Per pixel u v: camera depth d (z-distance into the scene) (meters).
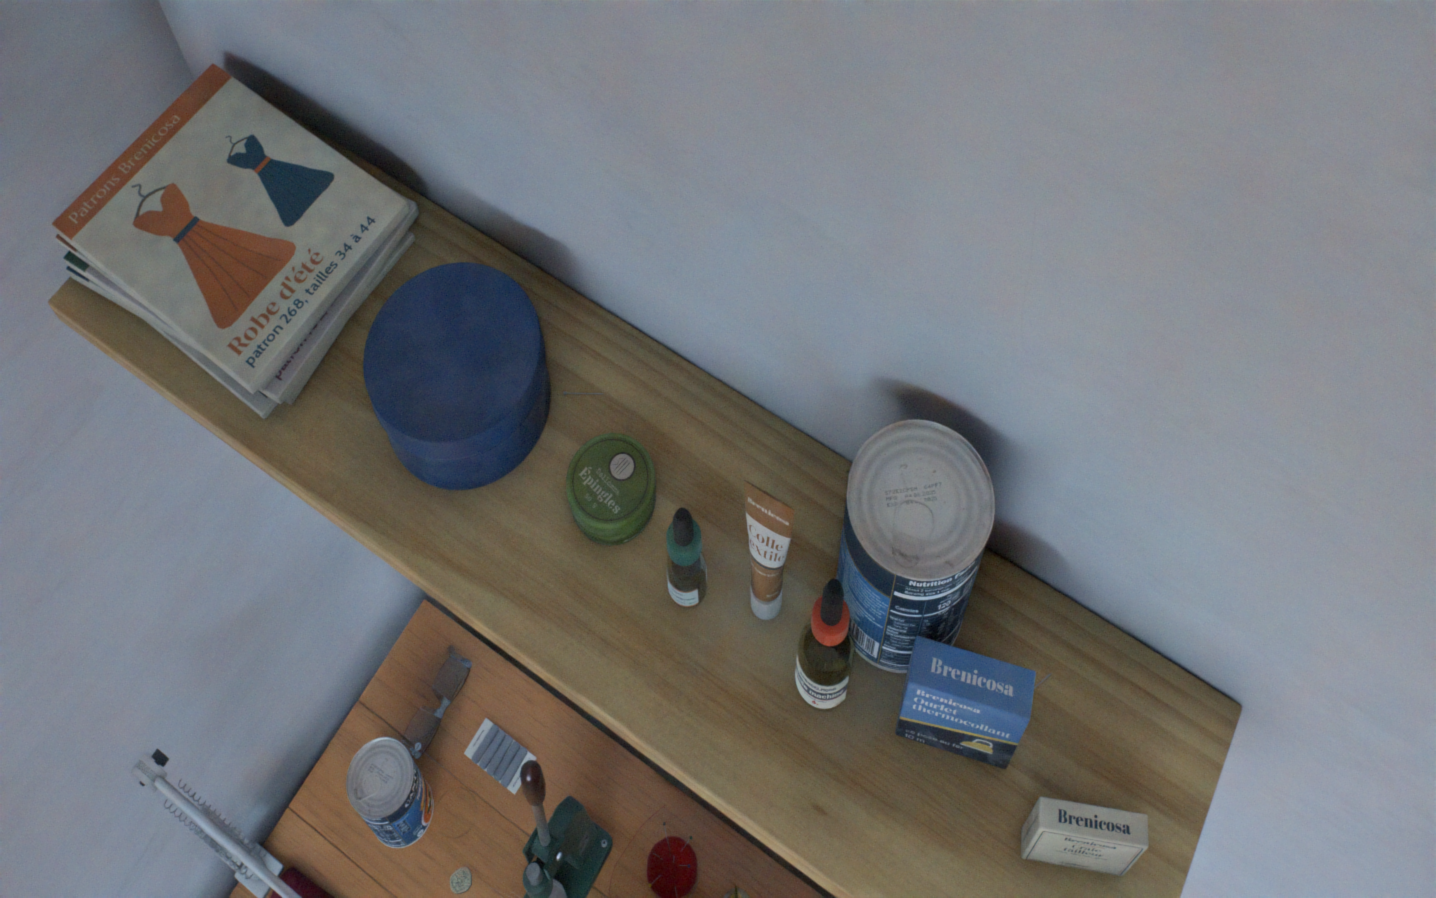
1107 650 0.760
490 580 0.788
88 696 1.214
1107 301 0.585
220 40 0.960
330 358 0.866
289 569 1.448
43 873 1.254
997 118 0.549
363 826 1.585
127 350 0.872
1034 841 0.678
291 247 0.859
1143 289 0.566
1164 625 0.738
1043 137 0.541
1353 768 0.722
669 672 0.759
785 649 0.764
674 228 0.761
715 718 0.745
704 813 1.585
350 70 0.869
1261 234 0.507
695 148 0.694
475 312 0.814
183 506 1.235
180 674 1.335
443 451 0.778
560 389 0.852
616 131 0.728
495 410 0.780
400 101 0.857
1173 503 0.656
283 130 0.908
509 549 0.798
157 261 0.856
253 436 0.839
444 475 0.804
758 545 0.713
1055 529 0.738
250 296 0.841
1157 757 0.730
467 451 0.782
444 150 0.867
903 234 0.639
